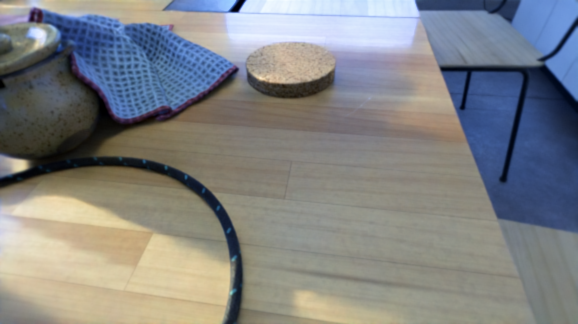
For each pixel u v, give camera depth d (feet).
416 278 0.660
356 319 0.607
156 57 1.274
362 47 1.410
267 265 0.690
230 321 0.587
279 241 0.731
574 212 3.728
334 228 0.751
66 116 0.855
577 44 4.839
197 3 1.872
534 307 1.528
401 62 1.305
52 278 0.683
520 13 6.426
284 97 1.139
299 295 0.642
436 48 3.451
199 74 1.194
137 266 0.697
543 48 5.621
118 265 0.700
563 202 3.834
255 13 1.741
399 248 0.710
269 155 0.935
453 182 0.842
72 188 0.865
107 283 0.671
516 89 5.574
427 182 0.844
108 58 1.119
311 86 1.125
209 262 0.699
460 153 0.918
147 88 1.114
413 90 1.156
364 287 0.650
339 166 0.895
